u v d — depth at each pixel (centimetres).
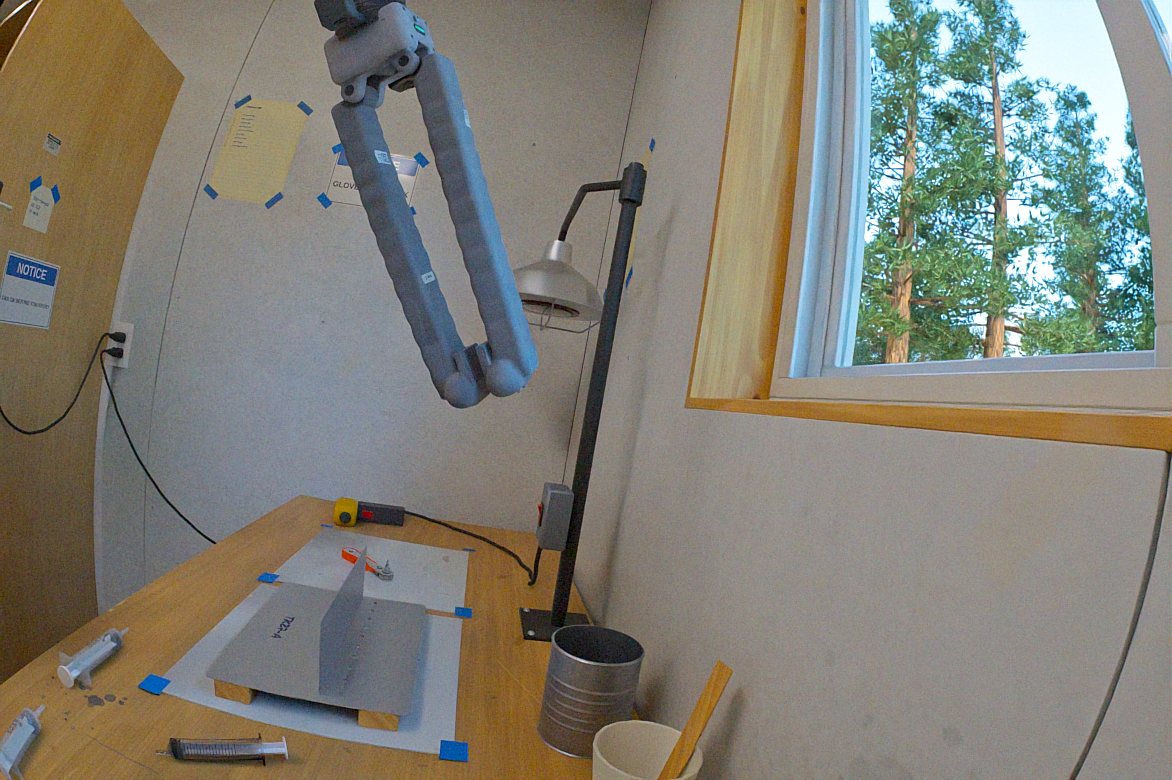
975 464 21.6
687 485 55.3
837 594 29.4
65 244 78.8
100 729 24.7
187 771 26.2
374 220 40.3
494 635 66.2
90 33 59.8
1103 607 13.8
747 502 42.4
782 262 61.6
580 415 123.0
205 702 34.9
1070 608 15.2
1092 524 15.2
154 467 107.7
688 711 44.2
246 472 113.7
